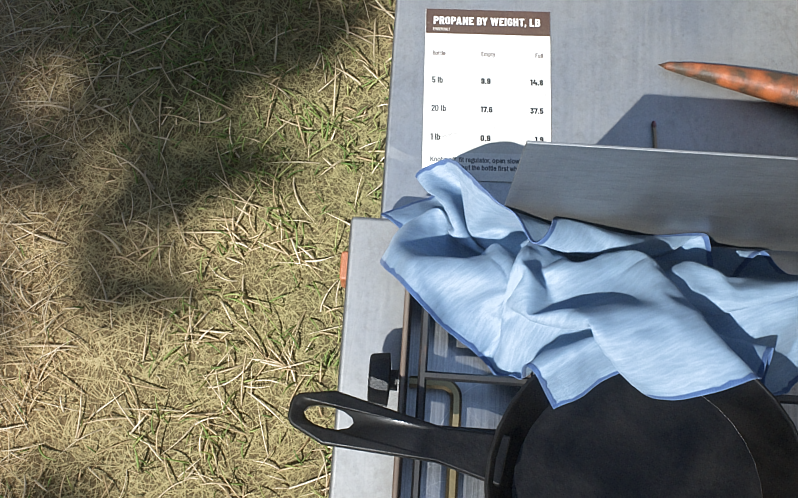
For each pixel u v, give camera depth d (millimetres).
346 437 663
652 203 724
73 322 1620
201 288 1634
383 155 1688
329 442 662
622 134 929
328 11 1755
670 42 952
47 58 1721
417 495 691
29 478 1559
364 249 819
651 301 693
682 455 692
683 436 695
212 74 1724
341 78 1724
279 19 1750
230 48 1736
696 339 673
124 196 1674
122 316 1622
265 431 1577
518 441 688
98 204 1670
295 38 1736
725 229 770
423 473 740
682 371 673
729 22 957
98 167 1670
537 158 654
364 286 812
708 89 940
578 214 759
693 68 930
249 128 1700
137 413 1584
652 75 944
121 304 1627
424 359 714
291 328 1605
